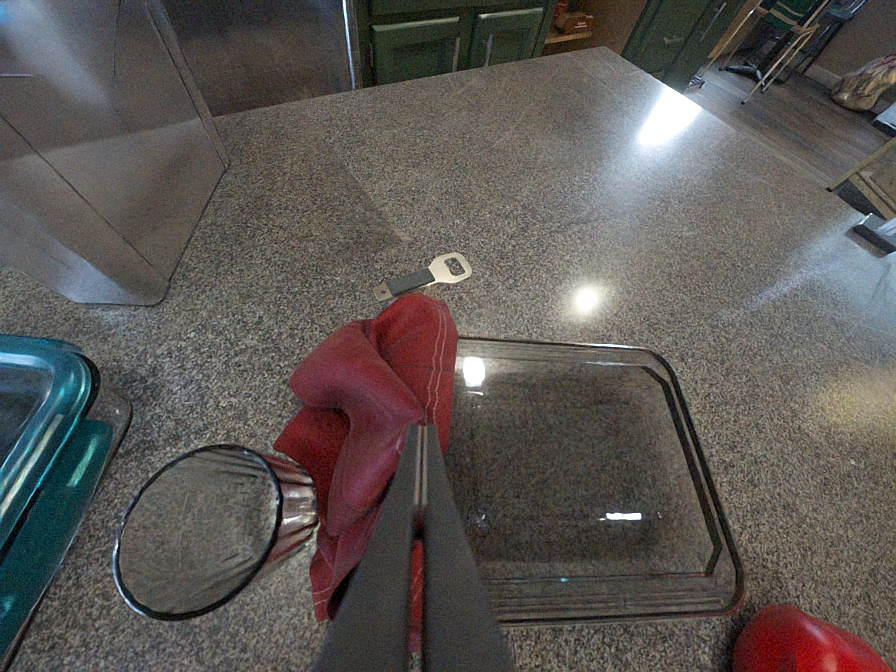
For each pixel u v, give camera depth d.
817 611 0.233
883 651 0.226
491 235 0.378
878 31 2.528
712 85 2.490
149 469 0.222
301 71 0.606
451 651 0.055
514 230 0.387
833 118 2.518
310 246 0.335
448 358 0.227
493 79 0.568
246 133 0.409
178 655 0.181
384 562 0.069
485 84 0.555
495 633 0.058
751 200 0.490
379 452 0.134
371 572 0.067
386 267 0.335
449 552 0.072
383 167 0.412
